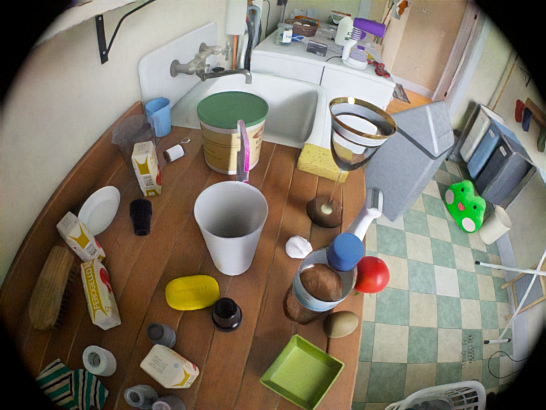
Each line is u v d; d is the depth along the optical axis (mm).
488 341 1146
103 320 288
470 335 1211
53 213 367
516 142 1391
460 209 1681
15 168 261
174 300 344
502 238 1661
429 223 1754
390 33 3419
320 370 320
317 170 549
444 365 1100
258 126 467
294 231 468
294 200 512
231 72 741
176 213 463
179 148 533
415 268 1503
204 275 379
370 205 334
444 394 982
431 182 2060
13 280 263
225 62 1119
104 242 405
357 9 1745
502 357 1079
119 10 355
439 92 3253
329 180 558
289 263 428
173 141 587
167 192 491
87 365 246
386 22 3676
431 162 1253
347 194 539
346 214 505
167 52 587
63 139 368
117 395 256
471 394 950
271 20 1695
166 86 658
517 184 1474
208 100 480
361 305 393
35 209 330
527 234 1340
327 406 290
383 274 357
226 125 428
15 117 229
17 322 261
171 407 232
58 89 307
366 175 1717
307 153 558
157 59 557
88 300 295
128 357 298
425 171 1312
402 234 1661
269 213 486
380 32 888
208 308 367
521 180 1426
